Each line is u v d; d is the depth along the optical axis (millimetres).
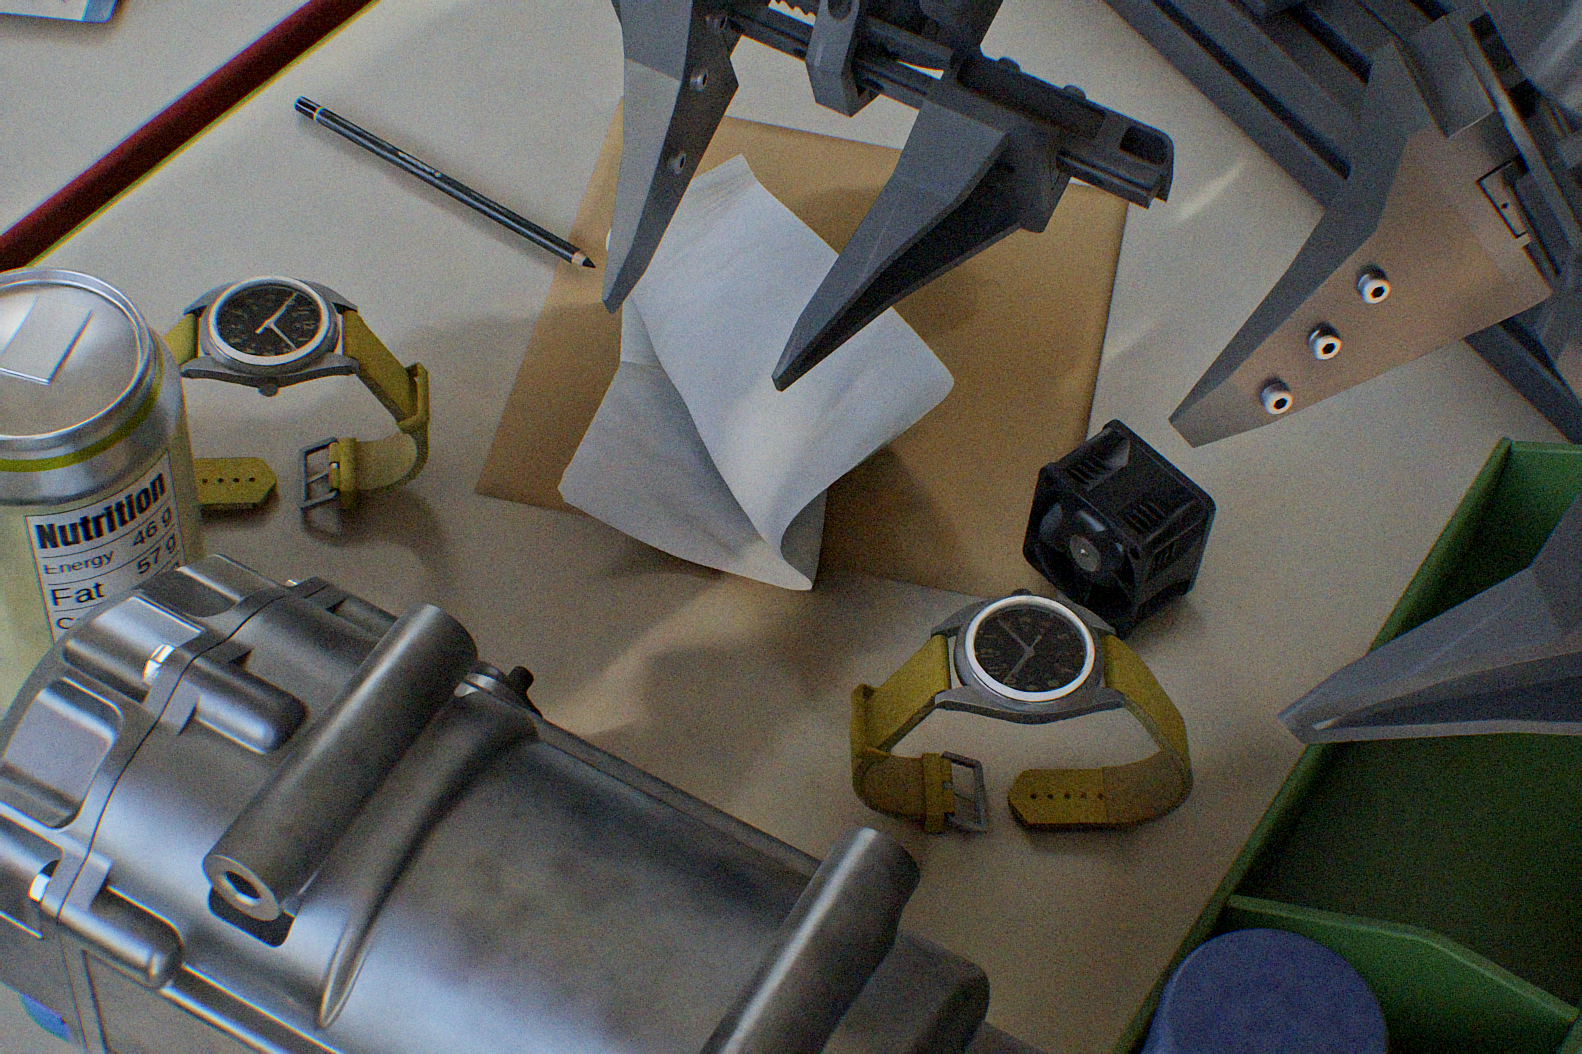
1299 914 647
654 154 680
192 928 541
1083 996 690
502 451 789
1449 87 530
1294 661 762
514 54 896
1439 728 505
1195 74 903
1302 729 510
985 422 809
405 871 539
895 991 533
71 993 568
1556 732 501
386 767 545
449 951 533
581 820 552
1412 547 790
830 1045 522
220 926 538
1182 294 848
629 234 680
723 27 689
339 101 876
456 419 796
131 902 545
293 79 881
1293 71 859
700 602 760
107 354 643
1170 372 827
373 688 547
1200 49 897
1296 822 717
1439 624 489
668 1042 523
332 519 770
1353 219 541
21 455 625
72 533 640
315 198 848
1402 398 827
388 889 536
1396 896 709
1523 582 479
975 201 707
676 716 736
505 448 790
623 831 553
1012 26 922
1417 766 736
